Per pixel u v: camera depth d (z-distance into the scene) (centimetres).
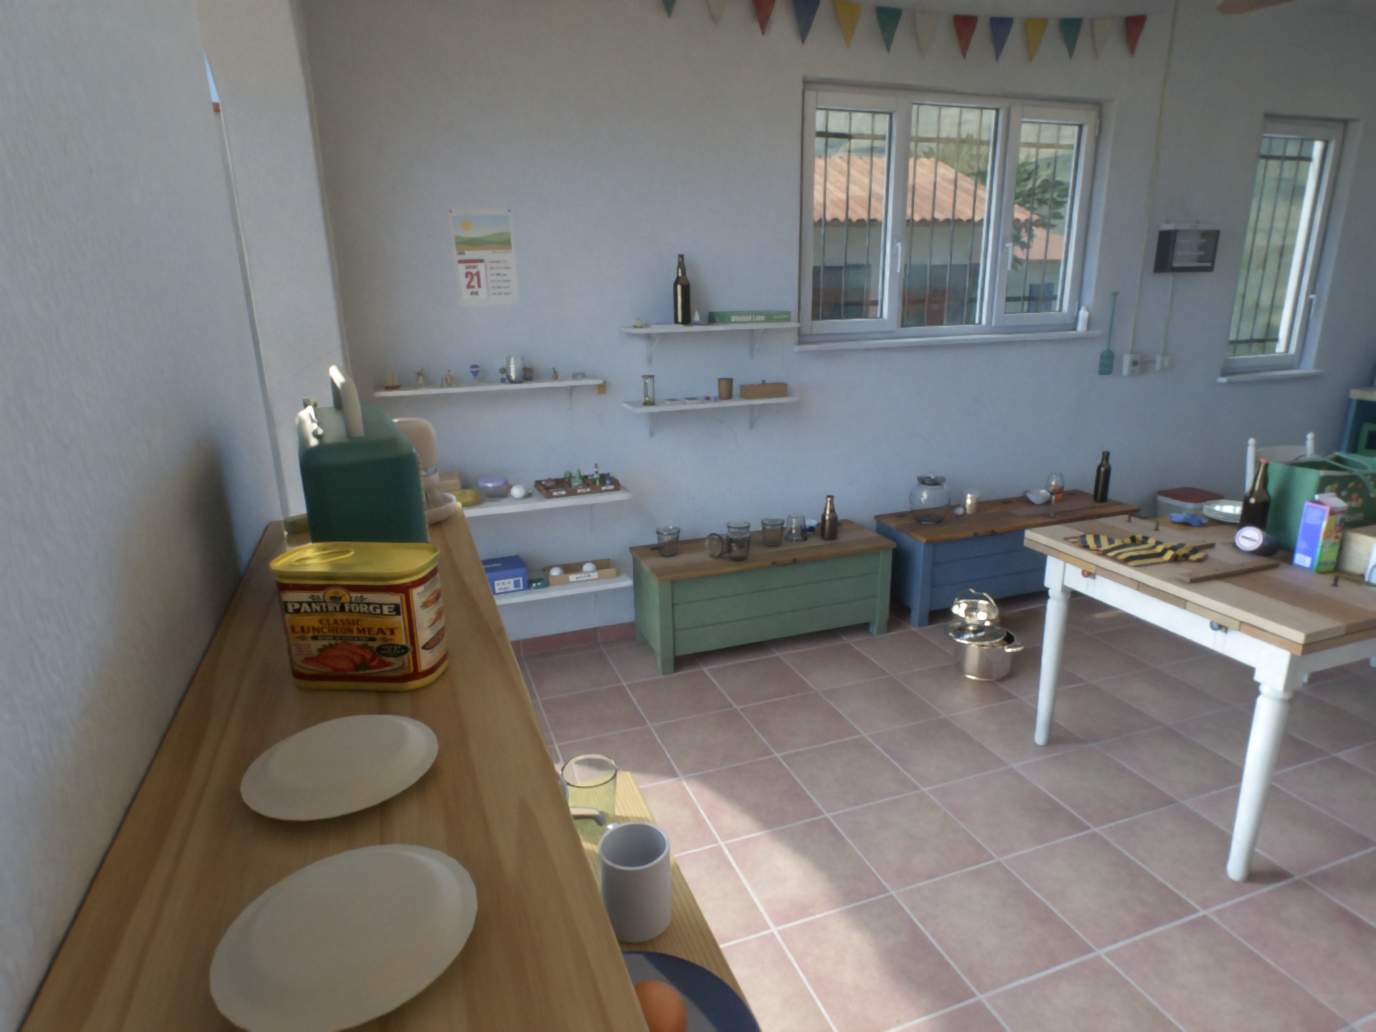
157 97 64.3
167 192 63.7
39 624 33.9
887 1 345.0
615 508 362.4
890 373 394.1
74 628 37.2
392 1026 28.1
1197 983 189.8
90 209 46.0
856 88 359.1
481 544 345.3
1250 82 424.3
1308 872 224.4
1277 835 239.3
